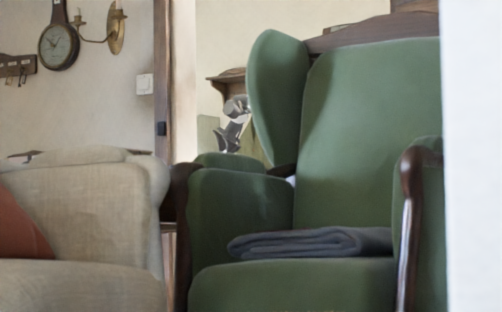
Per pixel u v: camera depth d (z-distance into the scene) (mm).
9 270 2479
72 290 2528
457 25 1198
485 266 1168
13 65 6205
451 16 1203
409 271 2825
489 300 1164
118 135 5891
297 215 3441
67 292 2516
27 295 2453
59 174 2987
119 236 2878
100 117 5949
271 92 3477
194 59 5883
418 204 2854
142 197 2867
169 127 5739
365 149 3382
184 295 3077
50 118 6093
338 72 3491
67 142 6033
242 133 9768
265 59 3481
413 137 3327
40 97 6132
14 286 2454
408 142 3330
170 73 5770
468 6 1194
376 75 3428
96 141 5950
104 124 5935
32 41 6181
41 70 6141
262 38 3500
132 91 5870
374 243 2929
